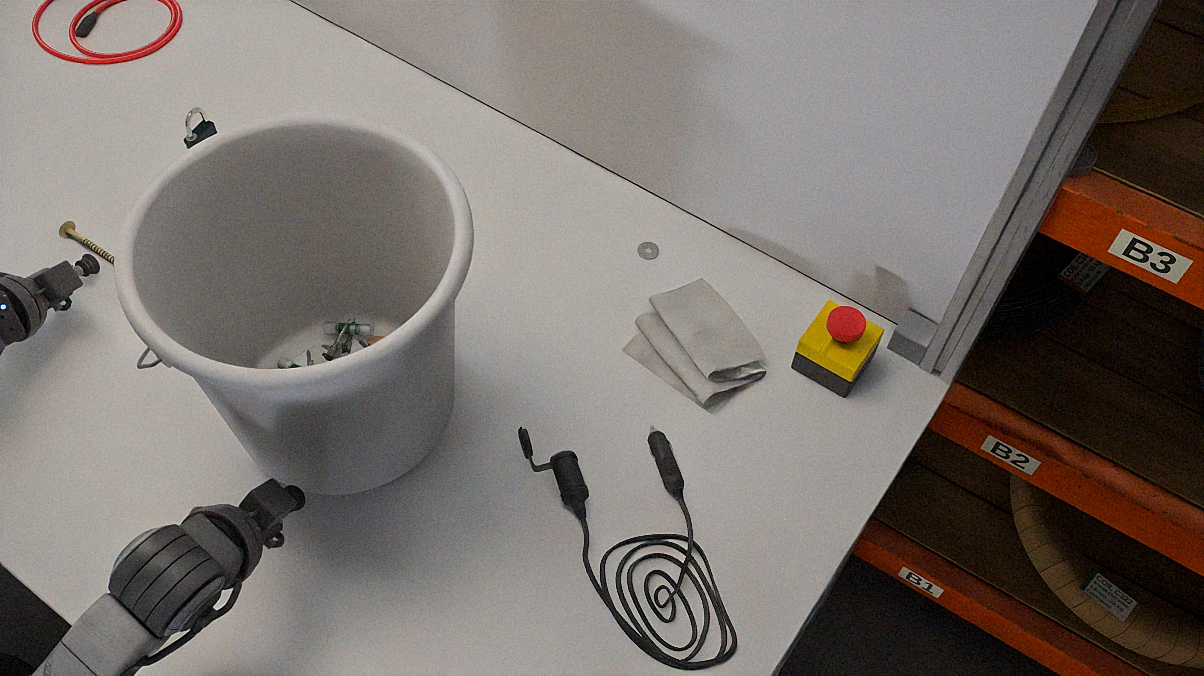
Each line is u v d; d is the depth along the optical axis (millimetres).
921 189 1068
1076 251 1477
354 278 1157
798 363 1173
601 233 1290
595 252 1273
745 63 1092
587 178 1339
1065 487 1361
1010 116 950
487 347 1193
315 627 1010
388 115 1391
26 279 1124
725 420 1149
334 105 1399
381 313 1196
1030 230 971
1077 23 854
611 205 1315
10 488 1080
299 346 1184
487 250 1270
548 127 1362
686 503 1093
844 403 1165
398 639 1006
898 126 1032
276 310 1150
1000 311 1397
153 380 1157
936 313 1176
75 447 1109
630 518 1082
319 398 896
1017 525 1722
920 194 1074
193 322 1023
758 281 1255
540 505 1087
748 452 1128
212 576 816
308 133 1005
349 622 1013
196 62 1437
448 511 1081
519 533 1069
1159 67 1153
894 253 1152
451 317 988
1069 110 875
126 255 901
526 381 1169
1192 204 1041
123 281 884
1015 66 913
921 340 1171
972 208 1046
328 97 1407
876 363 1195
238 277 1081
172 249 977
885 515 1751
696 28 1099
